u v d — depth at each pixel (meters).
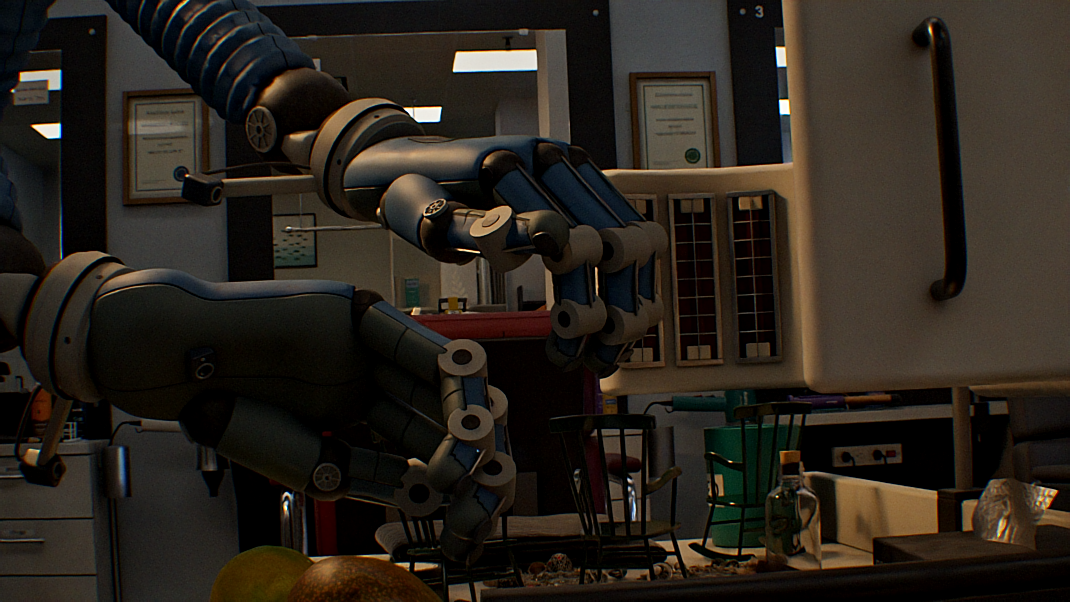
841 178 0.720
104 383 0.876
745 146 4.494
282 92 1.140
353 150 1.089
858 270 0.717
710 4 4.537
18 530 3.922
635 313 0.978
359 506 2.480
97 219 4.308
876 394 4.397
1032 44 0.726
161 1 1.212
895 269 0.715
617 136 4.489
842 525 1.398
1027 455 3.036
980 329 0.713
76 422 4.176
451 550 0.854
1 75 1.419
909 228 0.715
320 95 1.143
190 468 4.322
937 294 0.699
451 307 4.020
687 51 4.522
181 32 1.196
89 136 4.318
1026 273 0.718
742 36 4.512
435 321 2.483
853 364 0.716
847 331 0.717
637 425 1.059
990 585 0.595
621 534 1.081
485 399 0.876
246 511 4.303
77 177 4.309
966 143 0.718
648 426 1.059
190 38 1.192
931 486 4.491
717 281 1.459
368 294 0.881
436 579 1.049
